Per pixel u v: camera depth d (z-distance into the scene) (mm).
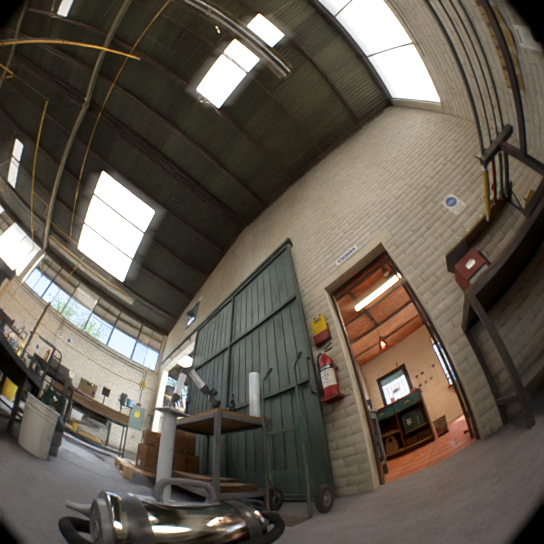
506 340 628
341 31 2110
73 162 3772
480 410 602
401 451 2002
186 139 4311
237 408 2328
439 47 844
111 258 5694
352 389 1541
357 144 3430
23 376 563
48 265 4869
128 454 3807
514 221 741
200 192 5426
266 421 1588
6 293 2558
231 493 965
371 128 3280
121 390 4946
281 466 1469
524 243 499
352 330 4329
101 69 2454
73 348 4217
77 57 1833
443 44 749
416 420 2113
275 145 4351
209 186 5288
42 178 3461
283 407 1877
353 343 4652
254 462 1692
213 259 6573
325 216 3174
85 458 1115
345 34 2120
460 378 894
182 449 1901
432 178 1728
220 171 4665
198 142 4377
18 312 2869
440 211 1521
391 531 256
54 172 3601
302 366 1989
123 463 1350
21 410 618
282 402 1923
